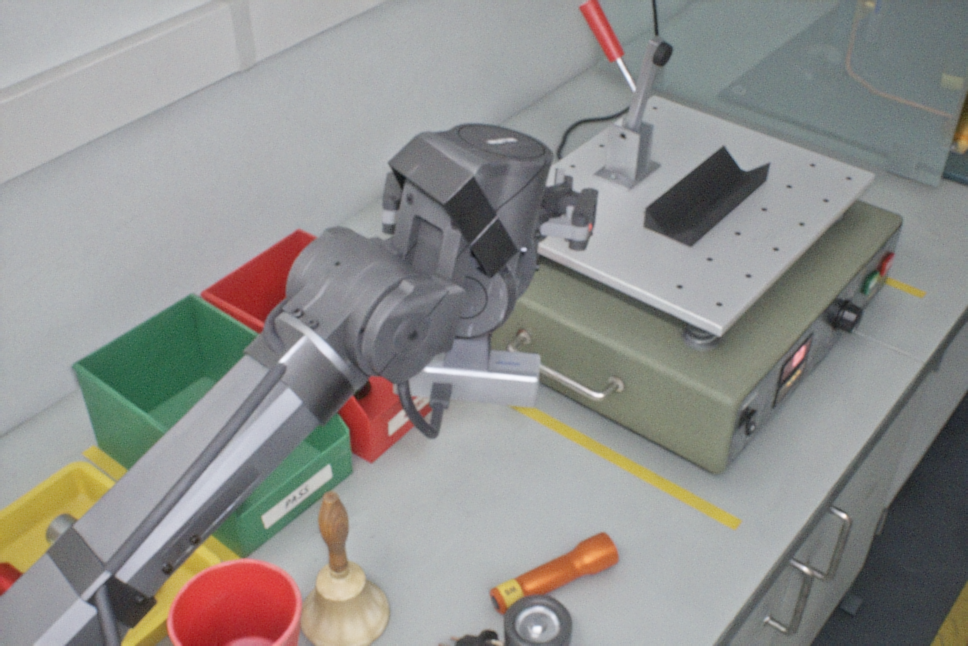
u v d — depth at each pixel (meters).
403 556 1.084
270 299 1.309
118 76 1.134
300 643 1.007
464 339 0.690
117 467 1.173
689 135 1.357
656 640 1.010
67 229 1.193
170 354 1.219
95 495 1.124
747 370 1.110
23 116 1.066
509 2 1.661
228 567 0.958
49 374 1.254
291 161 1.428
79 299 1.245
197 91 1.257
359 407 1.136
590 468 1.174
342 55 1.422
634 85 1.221
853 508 1.566
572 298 1.199
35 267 1.180
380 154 1.566
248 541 1.072
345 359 0.570
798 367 1.201
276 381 0.536
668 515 1.124
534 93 1.819
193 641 0.952
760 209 1.233
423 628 1.020
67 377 1.277
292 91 1.377
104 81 1.123
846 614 1.989
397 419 1.184
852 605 1.997
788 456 1.187
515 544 1.095
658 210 1.197
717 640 1.013
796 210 1.232
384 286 0.554
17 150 1.076
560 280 1.223
